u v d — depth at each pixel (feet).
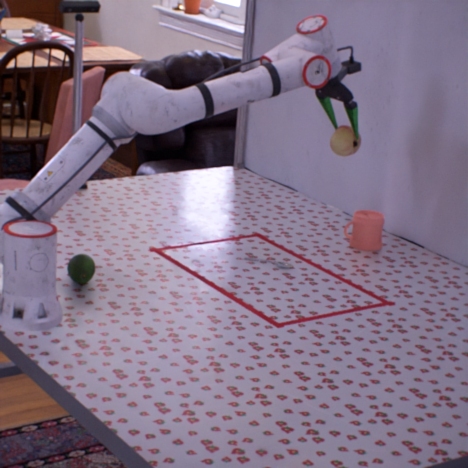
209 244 10.729
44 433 12.526
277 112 12.732
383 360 8.535
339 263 10.480
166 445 7.115
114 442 7.246
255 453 7.098
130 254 10.323
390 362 8.510
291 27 12.360
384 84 11.266
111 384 7.853
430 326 9.218
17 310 8.586
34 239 8.437
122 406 7.561
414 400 7.944
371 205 11.637
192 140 15.911
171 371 8.108
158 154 16.203
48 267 8.571
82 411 7.572
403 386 8.141
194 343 8.587
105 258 10.181
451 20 10.453
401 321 9.275
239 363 8.311
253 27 12.942
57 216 11.201
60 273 9.760
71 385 7.798
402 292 9.893
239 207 11.890
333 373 8.262
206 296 9.493
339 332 8.974
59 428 12.652
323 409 7.719
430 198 10.940
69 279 9.643
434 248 10.952
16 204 8.876
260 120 12.992
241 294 9.589
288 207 12.008
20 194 8.953
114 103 9.016
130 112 8.846
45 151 19.675
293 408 7.702
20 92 23.436
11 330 8.585
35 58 19.545
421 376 8.319
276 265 10.314
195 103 8.816
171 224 11.210
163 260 10.235
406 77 10.984
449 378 8.320
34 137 18.440
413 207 11.157
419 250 10.983
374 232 10.831
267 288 9.761
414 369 8.424
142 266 10.055
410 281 10.164
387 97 11.264
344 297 9.687
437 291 9.975
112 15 25.623
